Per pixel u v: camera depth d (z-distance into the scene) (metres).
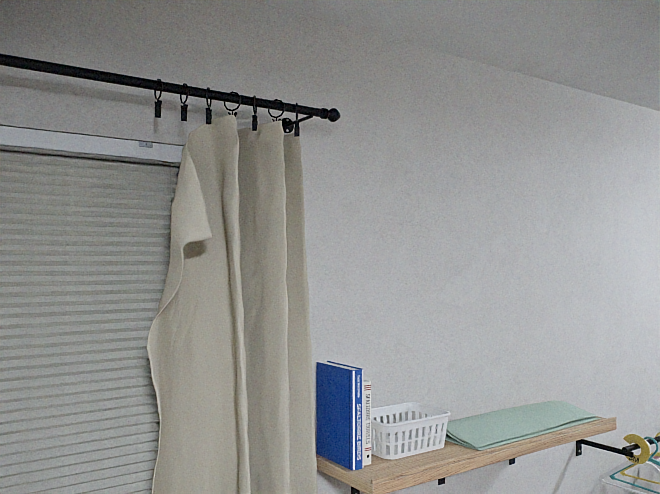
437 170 1.655
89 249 1.181
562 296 1.960
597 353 2.063
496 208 1.788
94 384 1.190
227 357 1.205
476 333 1.728
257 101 1.229
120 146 1.183
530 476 1.849
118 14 1.179
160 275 1.270
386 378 1.538
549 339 1.917
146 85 1.103
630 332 2.182
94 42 1.152
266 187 1.213
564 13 1.420
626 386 2.159
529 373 1.857
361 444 1.284
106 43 1.165
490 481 1.748
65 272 1.157
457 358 1.683
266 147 1.217
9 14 1.071
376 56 1.543
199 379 1.206
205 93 1.166
